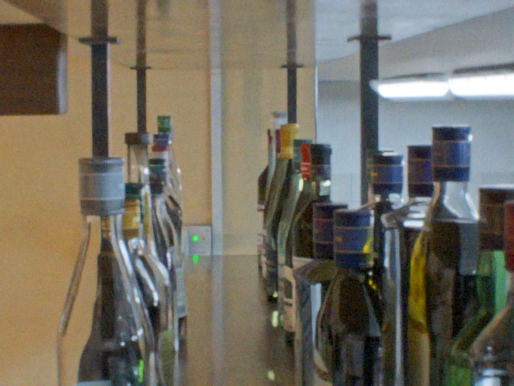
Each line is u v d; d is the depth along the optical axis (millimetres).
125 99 2988
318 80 7124
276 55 2059
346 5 986
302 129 3017
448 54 3163
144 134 1400
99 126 1490
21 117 2978
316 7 1007
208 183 3016
